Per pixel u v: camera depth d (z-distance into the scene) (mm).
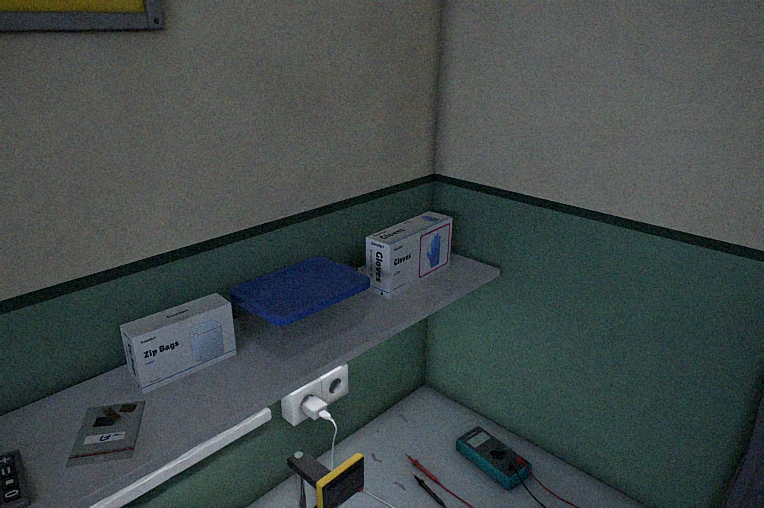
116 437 741
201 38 851
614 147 1057
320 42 1016
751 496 1010
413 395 1583
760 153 897
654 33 954
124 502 965
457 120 1290
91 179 792
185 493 1084
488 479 1297
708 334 1034
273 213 1048
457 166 1327
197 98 873
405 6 1147
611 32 1002
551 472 1318
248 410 812
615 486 1274
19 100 701
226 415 793
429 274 1218
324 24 1011
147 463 708
